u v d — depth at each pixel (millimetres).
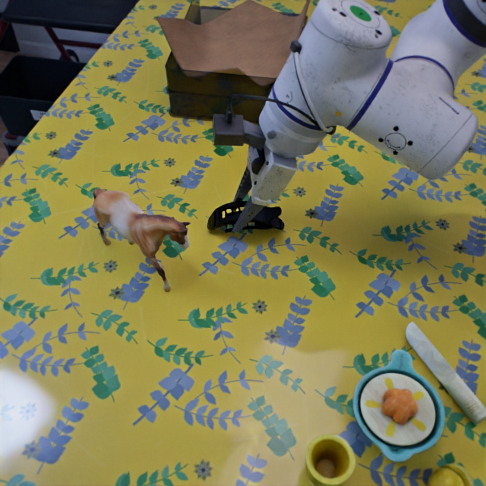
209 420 752
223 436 739
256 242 941
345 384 784
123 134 1111
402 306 863
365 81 669
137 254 926
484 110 1156
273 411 760
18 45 2436
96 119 1140
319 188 1019
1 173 1044
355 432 742
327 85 677
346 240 944
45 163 1060
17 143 1998
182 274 901
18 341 826
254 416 756
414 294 877
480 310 858
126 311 858
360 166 1054
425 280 893
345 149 1083
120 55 1280
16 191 1015
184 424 749
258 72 1129
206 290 882
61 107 1164
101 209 830
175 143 1095
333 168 1051
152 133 1113
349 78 669
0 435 740
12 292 880
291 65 698
